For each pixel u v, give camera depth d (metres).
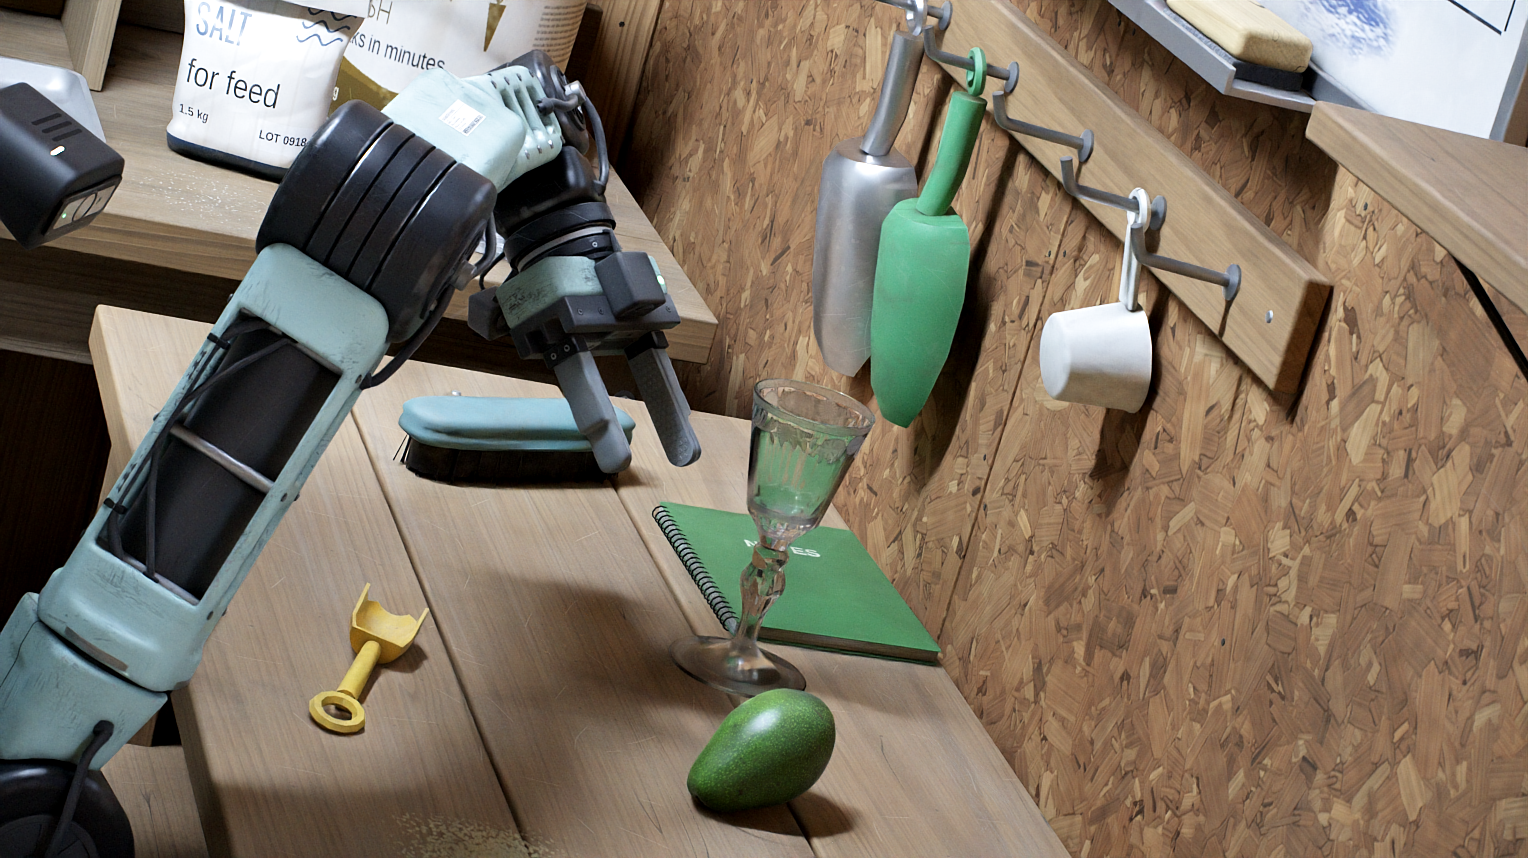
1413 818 1.947
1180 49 2.197
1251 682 2.152
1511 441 1.919
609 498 2.719
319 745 2.183
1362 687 2.025
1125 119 2.413
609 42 3.523
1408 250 2.060
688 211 3.339
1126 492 2.361
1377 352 2.075
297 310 1.981
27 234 2.172
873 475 2.790
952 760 2.424
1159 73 2.421
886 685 2.518
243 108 3.005
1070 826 2.354
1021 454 2.532
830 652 2.548
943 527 2.641
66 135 2.202
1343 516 2.081
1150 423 2.344
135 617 1.978
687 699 2.402
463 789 2.180
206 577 2.005
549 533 2.618
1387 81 2.087
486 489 2.668
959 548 2.606
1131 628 2.319
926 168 2.793
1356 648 2.040
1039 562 2.472
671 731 2.346
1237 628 2.181
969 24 2.706
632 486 2.757
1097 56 2.521
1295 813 2.073
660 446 2.860
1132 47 2.469
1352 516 2.070
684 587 2.590
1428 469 1.997
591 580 2.555
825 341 2.805
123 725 1.988
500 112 2.103
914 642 2.574
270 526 2.039
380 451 2.682
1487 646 1.906
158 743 2.865
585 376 2.270
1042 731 2.420
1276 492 2.164
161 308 2.918
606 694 2.374
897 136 2.864
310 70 3.001
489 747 2.253
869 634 2.566
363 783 2.150
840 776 2.350
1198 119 2.352
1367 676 2.022
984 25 2.677
